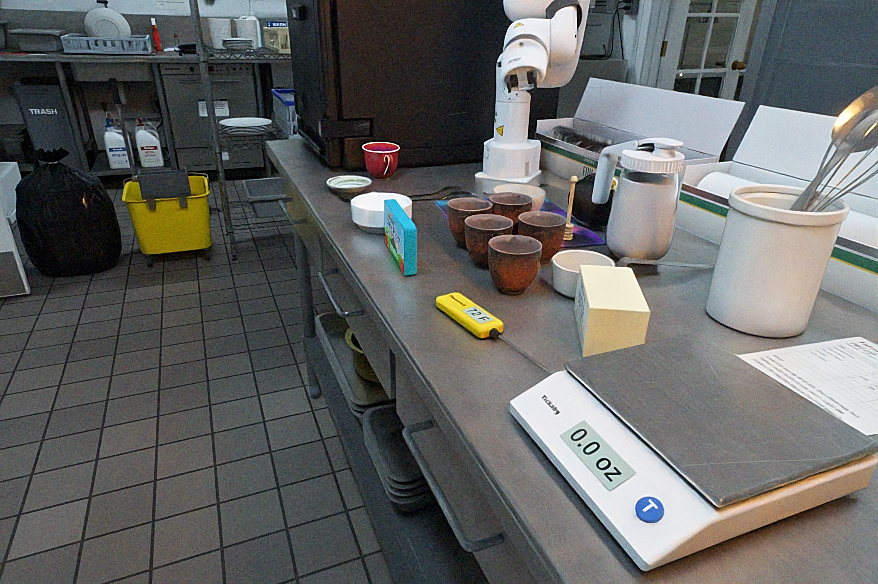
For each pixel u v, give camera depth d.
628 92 1.373
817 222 0.656
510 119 1.335
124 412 1.986
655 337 0.720
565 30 0.980
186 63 4.178
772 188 0.760
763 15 2.098
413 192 1.275
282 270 3.081
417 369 0.659
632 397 0.517
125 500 1.638
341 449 1.838
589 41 3.919
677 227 1.099
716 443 0.465
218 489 1.678
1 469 1.741
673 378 0.546
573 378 0.563
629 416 0.493
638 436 0.488
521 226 0.900
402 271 0.875
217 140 2.913
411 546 1.203
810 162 0.976
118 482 1.698
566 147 1.387
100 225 2.899
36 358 2.275
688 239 1.041
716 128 1.145
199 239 3.090
